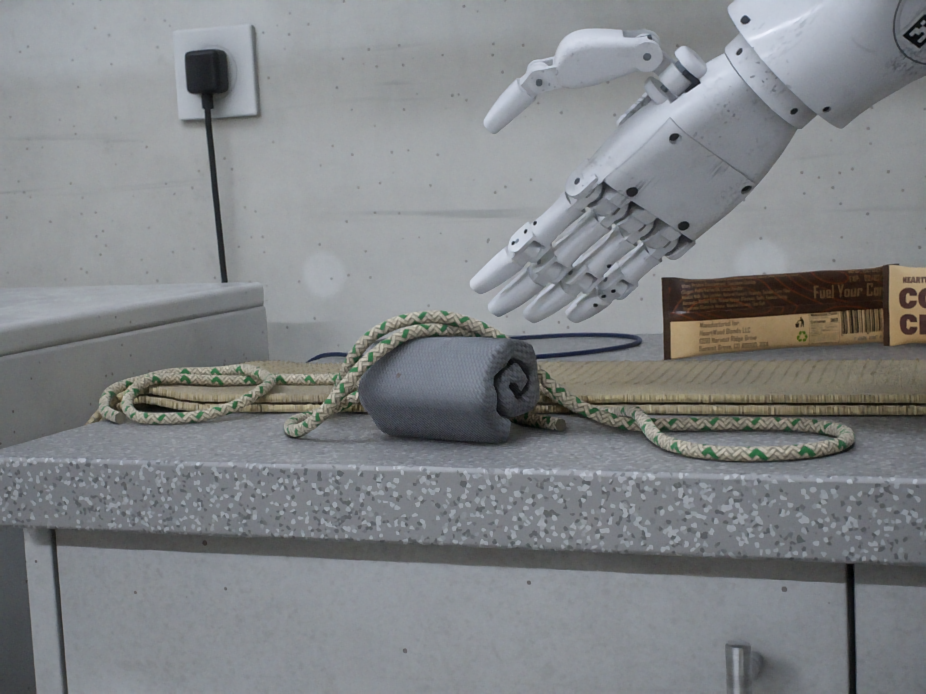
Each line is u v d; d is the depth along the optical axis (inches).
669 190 29.57
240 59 55.90
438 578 31.50
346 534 30.35
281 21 55.55
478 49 53.03
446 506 29.51
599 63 28.32
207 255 57.79
